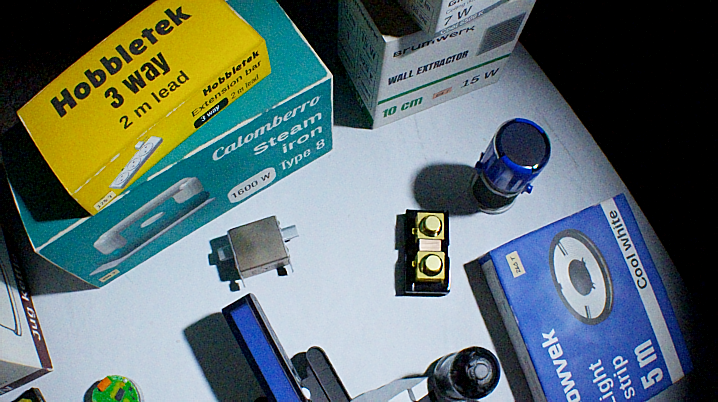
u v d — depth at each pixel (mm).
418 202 601
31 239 427
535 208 601
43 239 427
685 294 571
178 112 418
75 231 438
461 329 559
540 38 1579
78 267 494
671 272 579
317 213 596
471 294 571
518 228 594
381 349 552
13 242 572
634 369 508
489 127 631
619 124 1495
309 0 683
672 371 506
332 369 533
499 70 621
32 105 412
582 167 618
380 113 595
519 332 524
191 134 456
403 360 549
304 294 569
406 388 485
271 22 493
